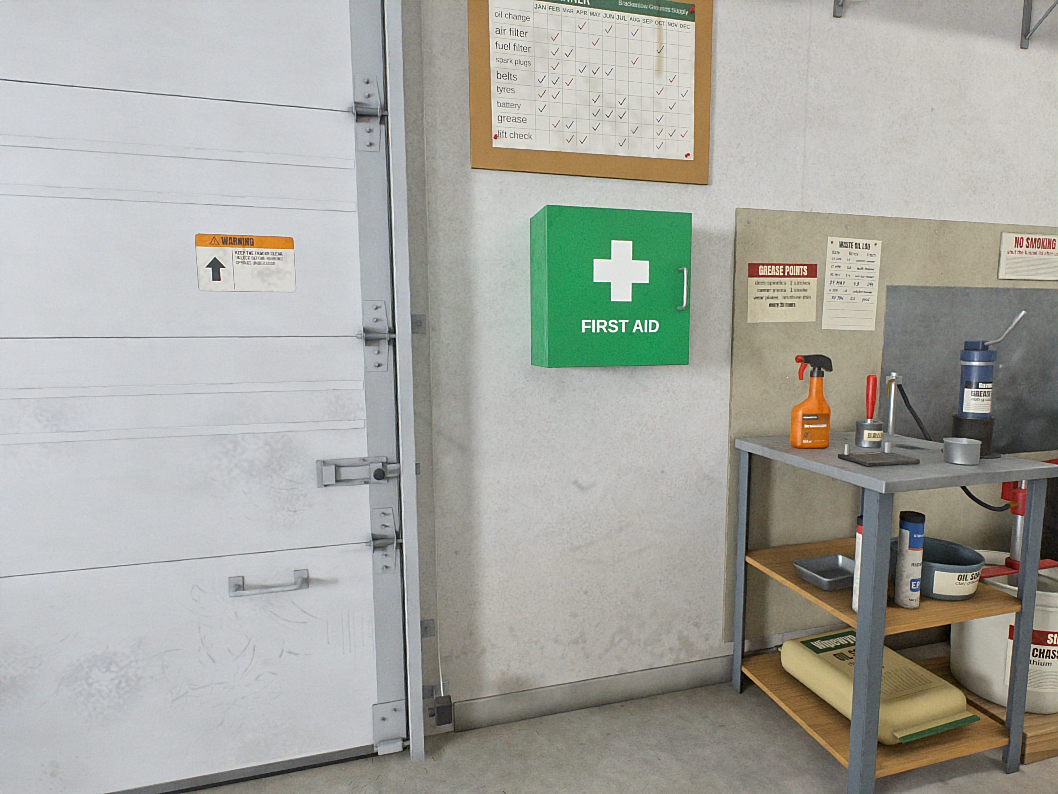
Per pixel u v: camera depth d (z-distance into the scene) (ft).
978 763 4.801
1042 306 6.544
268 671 4.590
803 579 5.031
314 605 4.631
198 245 4.132
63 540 4.116
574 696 5.498
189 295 4.152
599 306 4.611
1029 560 4.475
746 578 5.770
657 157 5.130
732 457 5.677
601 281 4.591
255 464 4.397
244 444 4.361
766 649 6.057
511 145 4.780
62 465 4.062
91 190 3.924
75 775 4.299
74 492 4.100
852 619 4.313
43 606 4.128
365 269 4.447
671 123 5.130
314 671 4.686
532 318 4.953
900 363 6.095
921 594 4.689
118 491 4.173
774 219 5.514
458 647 5.176
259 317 4.289
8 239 3.836
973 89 6.017
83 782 4.319
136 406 4.142
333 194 4.333
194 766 4.517
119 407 4.114
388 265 4.488
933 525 6.472
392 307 4.708
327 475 4.471
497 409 5.034
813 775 4.683
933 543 5.122
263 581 4.508
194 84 4.021
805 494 5.959
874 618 4.120
